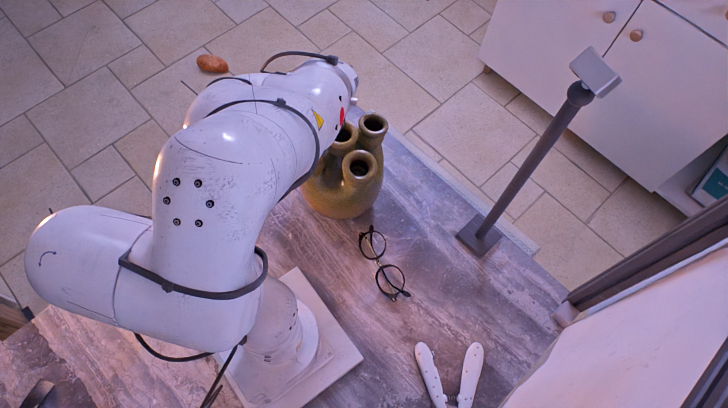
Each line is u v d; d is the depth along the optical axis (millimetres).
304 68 533
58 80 1888
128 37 1992
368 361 775
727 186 1570
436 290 830
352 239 865
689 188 1638
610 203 1735
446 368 775
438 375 755
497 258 859
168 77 1910
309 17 2075
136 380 750
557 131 556
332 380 745
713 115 1324
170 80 1904
